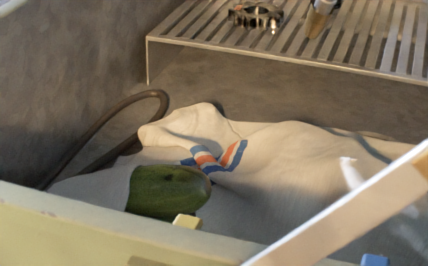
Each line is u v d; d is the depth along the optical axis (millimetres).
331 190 604
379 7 1060
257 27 897
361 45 860
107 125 813
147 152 699
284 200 608
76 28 717
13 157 640
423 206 620
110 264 354
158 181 567
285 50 1017
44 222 338
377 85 922
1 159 619
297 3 1105
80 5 715
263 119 833
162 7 946
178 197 563
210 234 324
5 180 632
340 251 571
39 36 646
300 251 262
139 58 902
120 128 808
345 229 250
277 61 982
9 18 589
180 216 460
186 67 958
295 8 1111
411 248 562
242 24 902
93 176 594
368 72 793
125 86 874
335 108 861
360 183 591
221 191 666
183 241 319
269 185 615
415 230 571
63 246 360
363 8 1071
